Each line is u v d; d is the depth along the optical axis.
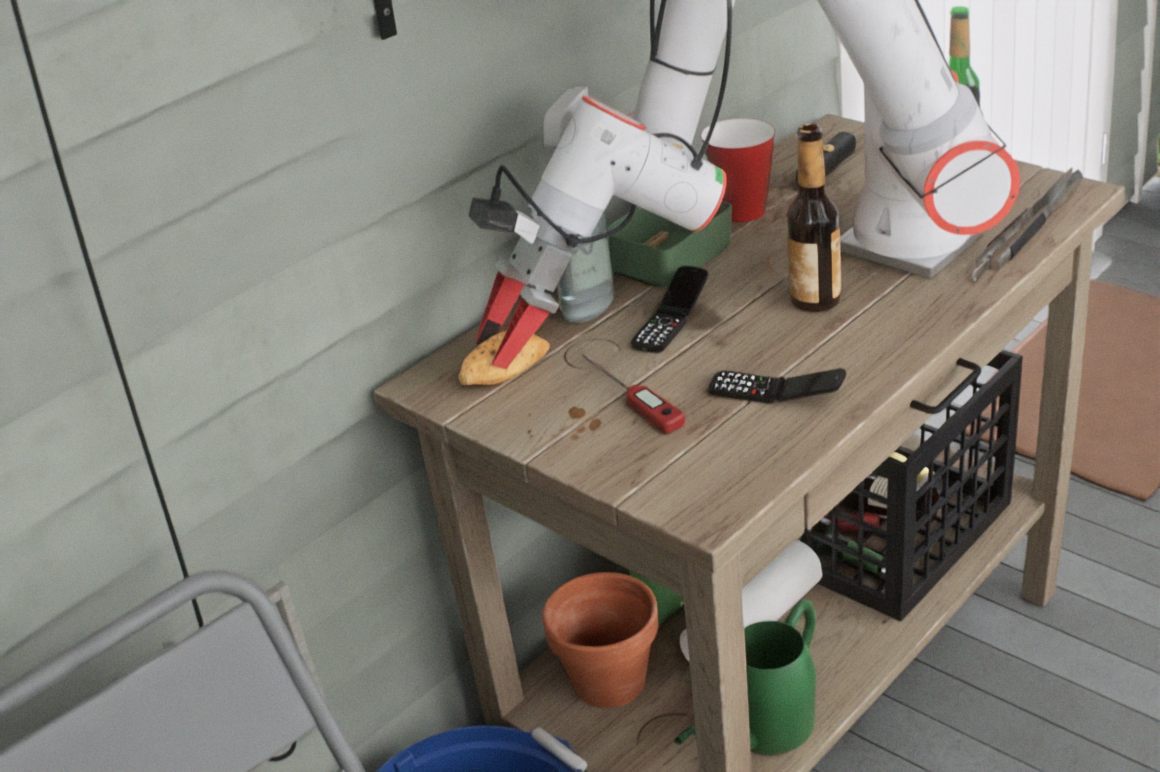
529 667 1.955
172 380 1.412
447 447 1.624
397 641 1.801
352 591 1.709
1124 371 2.758
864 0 1.377
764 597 1.922
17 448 1.296
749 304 1.679
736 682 1.482
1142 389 2.698
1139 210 3.346
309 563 1.647
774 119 2.076
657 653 1.950
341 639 1.727
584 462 1.443
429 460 1.656
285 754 1.566
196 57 1.305
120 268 1.324
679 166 1.512
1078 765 1.946
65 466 1.340
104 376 1.351
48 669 1.192
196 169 1.349
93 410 1.350
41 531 1.347
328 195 1.490
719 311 1.667
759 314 1.652
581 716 1.864
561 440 1.480
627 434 1.476
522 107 1.667
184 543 1.494
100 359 1.332
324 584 1.672
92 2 1.199
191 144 1.338
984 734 2.023
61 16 1.180
